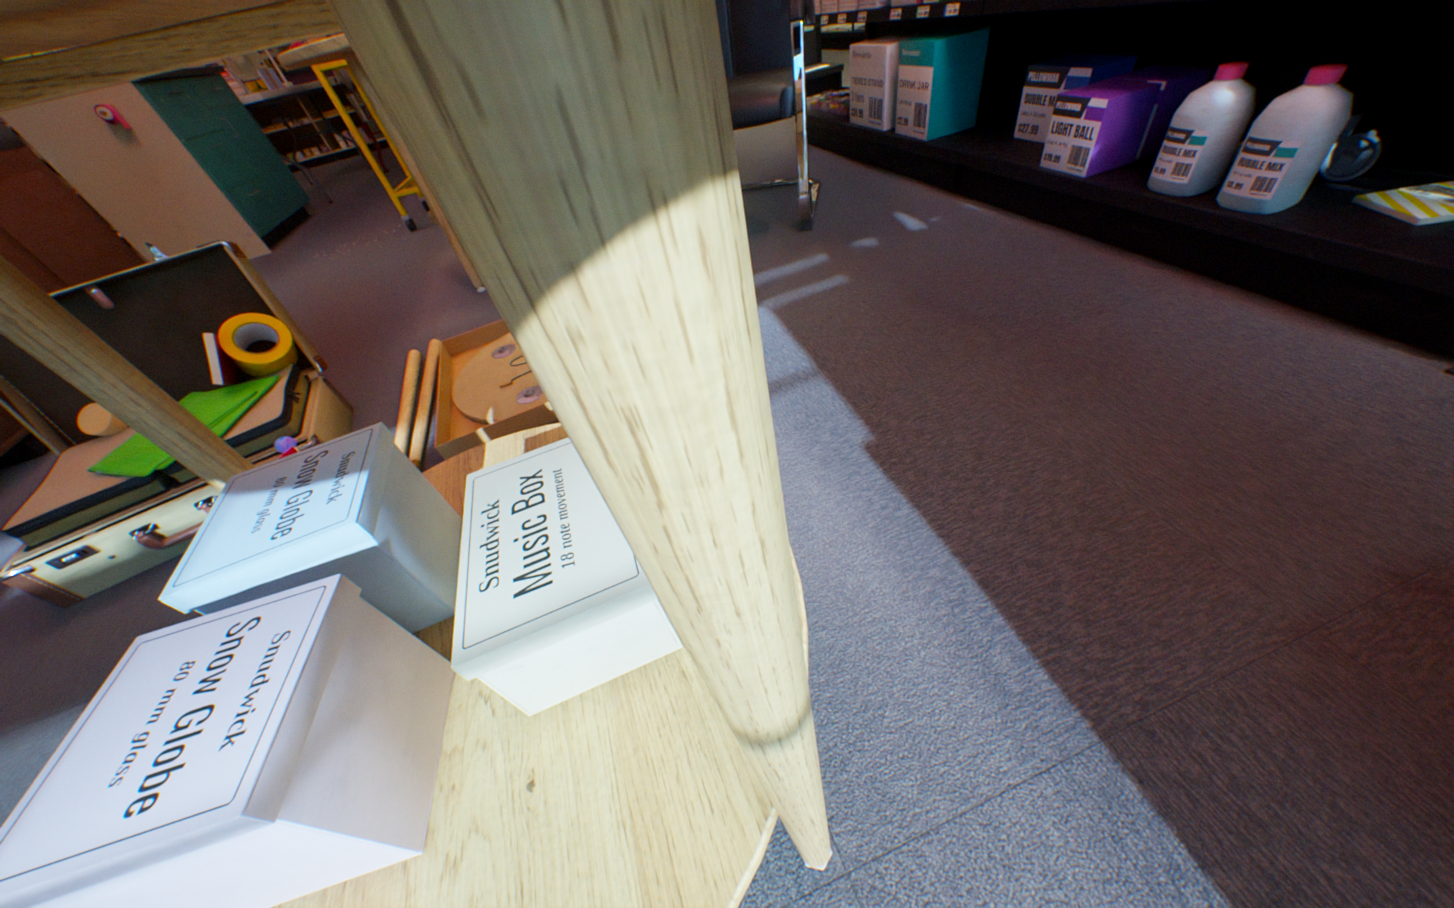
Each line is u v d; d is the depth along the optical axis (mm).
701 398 72
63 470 1039
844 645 640
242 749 256
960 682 584
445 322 1675
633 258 55
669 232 56
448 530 528
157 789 249
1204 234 1052
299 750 270
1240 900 422
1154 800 478
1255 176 932
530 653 337
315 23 335
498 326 1477
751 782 333
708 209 58
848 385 1032
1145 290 1088
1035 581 656
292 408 1106
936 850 480
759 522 98
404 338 1638
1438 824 433
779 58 1669
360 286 2143
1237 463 731
